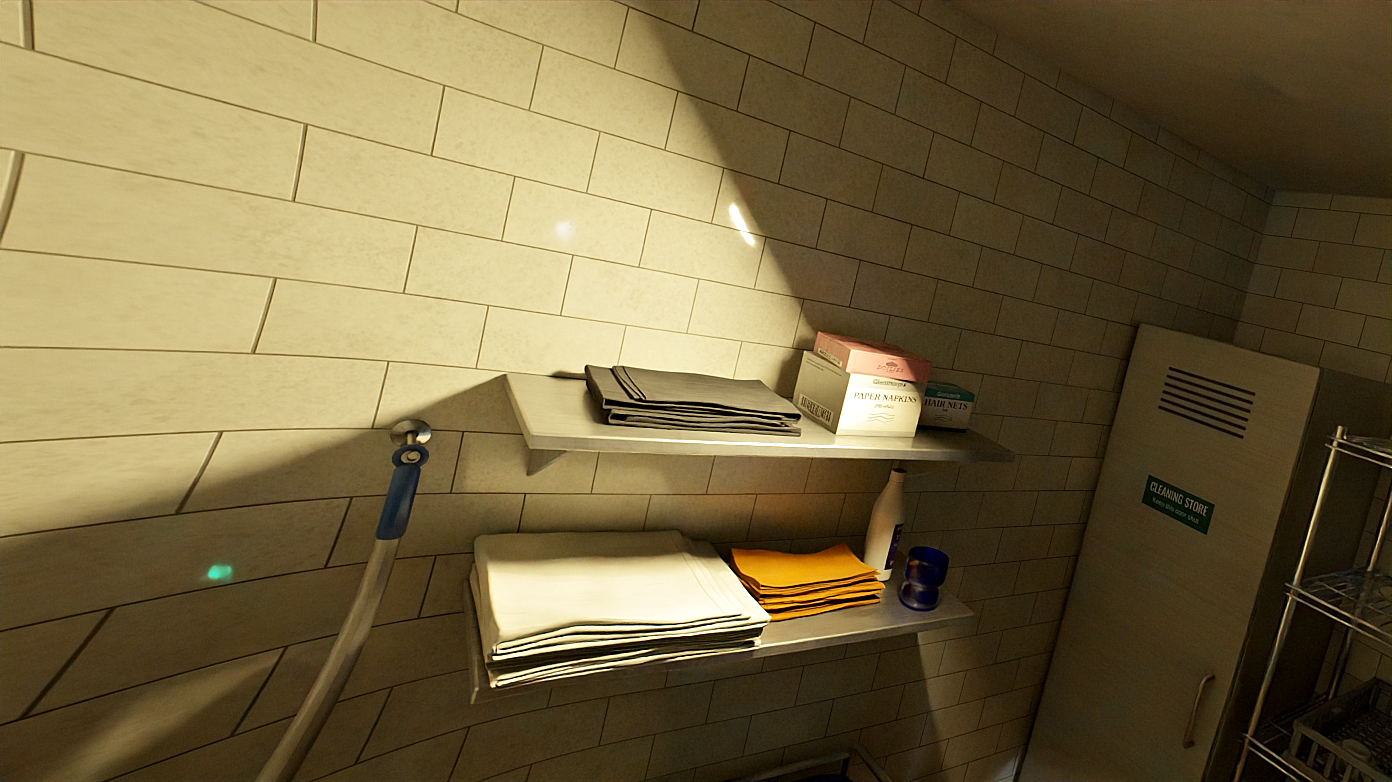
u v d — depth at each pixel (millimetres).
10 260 879
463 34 992
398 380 1025
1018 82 1625
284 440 979
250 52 905
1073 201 1813
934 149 1520
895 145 1460
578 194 1122
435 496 1081
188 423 942
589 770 1321
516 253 1085
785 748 1595
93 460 926
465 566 1125
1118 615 1960
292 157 929
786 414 1159
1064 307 1873
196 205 907
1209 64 1437
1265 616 1735
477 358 1079
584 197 1129
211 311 927
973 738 1997
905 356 1317
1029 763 2112
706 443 1032
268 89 914
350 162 953
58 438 914
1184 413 1898
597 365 1192
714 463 1356
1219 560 1766
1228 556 1750
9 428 904
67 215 882
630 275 1196
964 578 1844
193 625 994
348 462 1015
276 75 915
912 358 1314
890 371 1281
